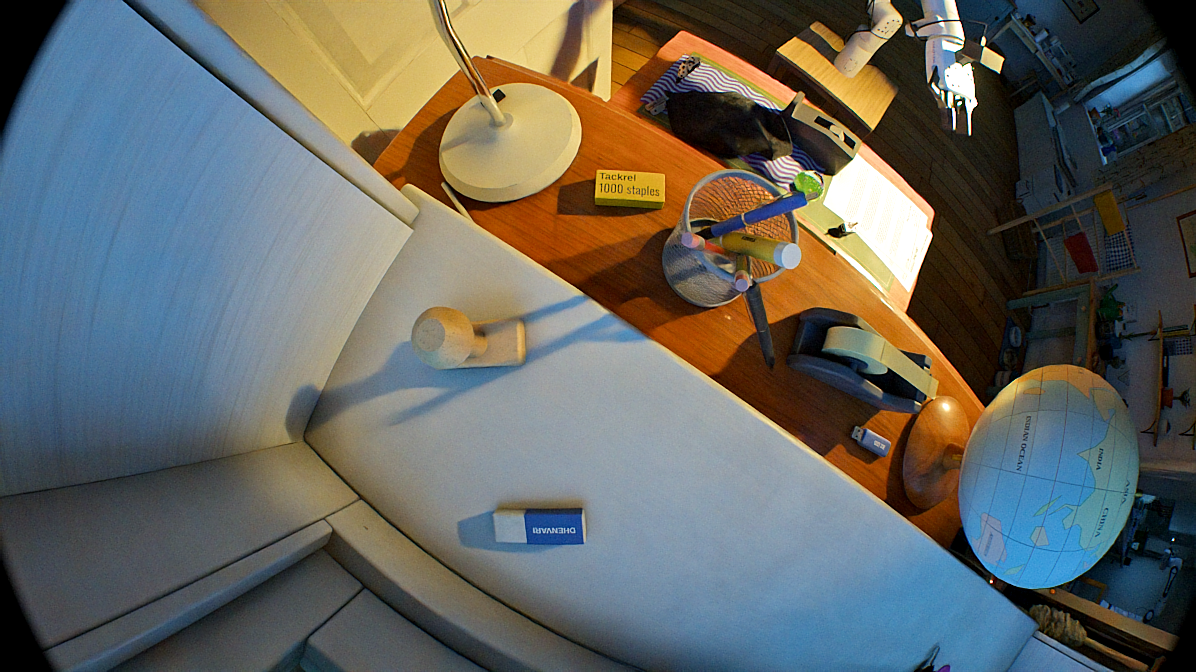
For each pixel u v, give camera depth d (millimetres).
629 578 229
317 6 211
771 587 229
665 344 314
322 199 149
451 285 241
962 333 1404
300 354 194
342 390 236
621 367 239
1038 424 133
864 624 225
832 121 593
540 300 241
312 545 161
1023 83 1452
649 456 235
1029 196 1311
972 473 190
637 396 237
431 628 181
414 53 403
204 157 71
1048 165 1145
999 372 1358
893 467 308
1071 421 107
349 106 368
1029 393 154
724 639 226
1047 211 921
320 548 178
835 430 310
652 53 1477
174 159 57
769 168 668
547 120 303
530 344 239
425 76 456
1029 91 1451
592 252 318
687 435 236
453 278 241
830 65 854
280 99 92
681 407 237
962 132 370
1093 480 77
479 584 228
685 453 235
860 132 889
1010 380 1248
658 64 685
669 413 237
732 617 227
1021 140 1467
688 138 660
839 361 287
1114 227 498
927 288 1415
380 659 134
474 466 234
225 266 109
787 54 852
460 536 230
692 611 228
